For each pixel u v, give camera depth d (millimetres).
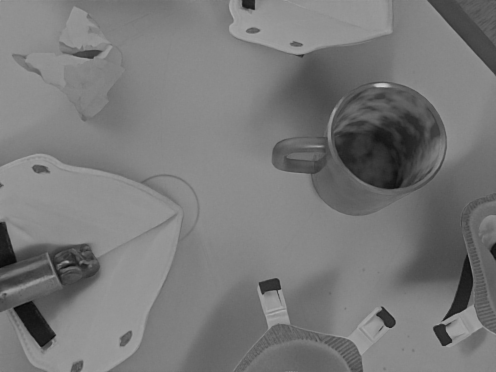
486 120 414
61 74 357
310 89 418
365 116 366
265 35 369
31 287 321
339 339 308
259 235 385
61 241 358
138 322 318
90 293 343
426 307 373
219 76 420
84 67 363
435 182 399
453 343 308
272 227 387
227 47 427
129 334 313
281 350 307
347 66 425
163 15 434
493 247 373
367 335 311
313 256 382
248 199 392
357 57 427
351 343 308
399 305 373
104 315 326
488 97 420
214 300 371
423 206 394
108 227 366
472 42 739
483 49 736
